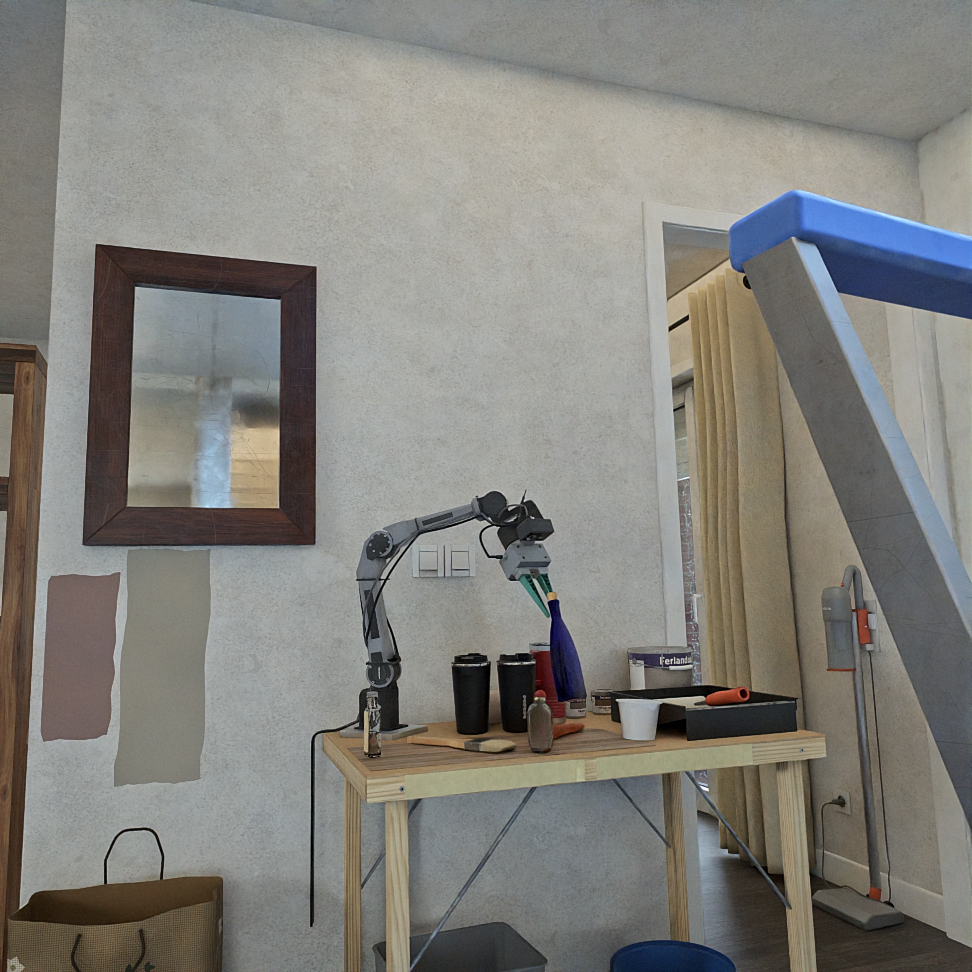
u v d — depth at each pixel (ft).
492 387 7.218
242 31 6.960
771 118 8.661
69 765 5.789
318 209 6.948
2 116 8.370
